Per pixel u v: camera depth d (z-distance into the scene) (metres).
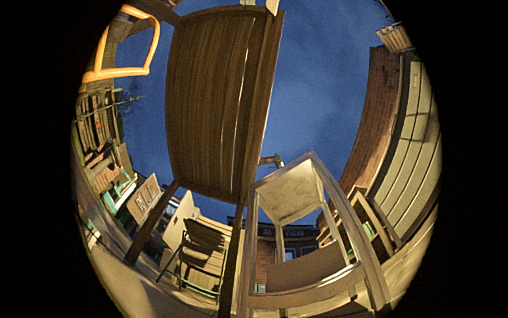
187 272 0.827
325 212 0.559
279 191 0.635
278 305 0.136
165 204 0.543
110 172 0.667
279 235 0.651
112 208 0.635
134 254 0.181
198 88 0.489
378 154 0.787
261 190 0.587
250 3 0.621
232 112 0.549
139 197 1.810
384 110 0.622
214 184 0.755
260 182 0.605
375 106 0.784
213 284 1.361
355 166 1.262
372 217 0.498
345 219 0.204
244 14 0.286
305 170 0.569
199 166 0.699
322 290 0.116
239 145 0.625
